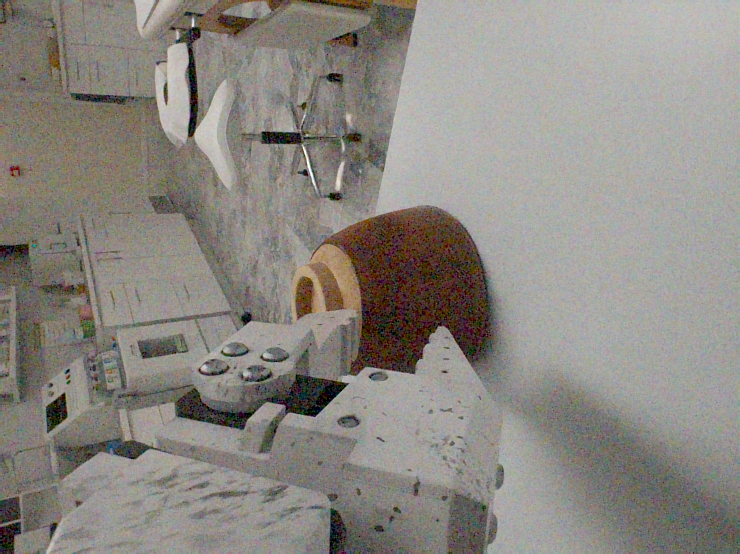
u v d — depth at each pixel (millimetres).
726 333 140
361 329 205
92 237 4067
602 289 170
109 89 4575
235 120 1958
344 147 2235
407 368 218
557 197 182
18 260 4520
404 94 252
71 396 3006
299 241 2752
